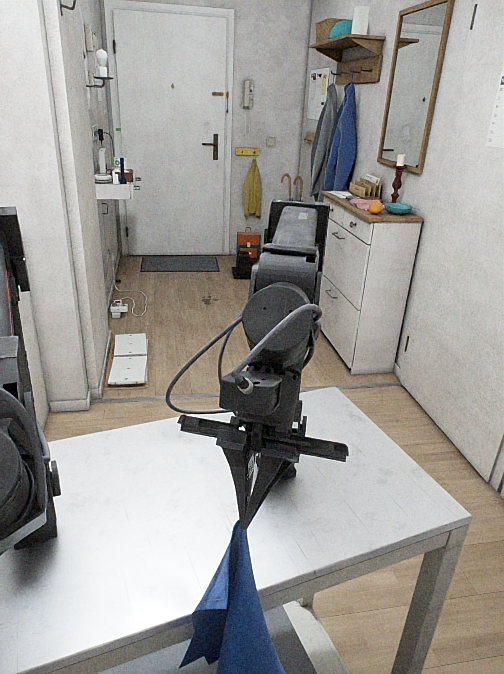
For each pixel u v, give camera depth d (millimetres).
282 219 660
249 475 489
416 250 2654
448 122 2320
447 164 2290
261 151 4637
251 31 4192
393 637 1477
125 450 842
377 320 2770
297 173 4787
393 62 2780
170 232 4791
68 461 811
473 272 2133
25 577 615
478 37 2038
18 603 583
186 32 4087
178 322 3463
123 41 4036
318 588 667
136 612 580
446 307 2345
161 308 3677
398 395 2717
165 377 2780
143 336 3121
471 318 2159
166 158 4489
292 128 4596
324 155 3734
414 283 2689
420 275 2593
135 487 764
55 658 529
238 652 499
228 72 4288
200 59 4191
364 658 1417
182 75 4219
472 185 2116
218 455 841
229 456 471
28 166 1943
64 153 2035
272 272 511
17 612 573
